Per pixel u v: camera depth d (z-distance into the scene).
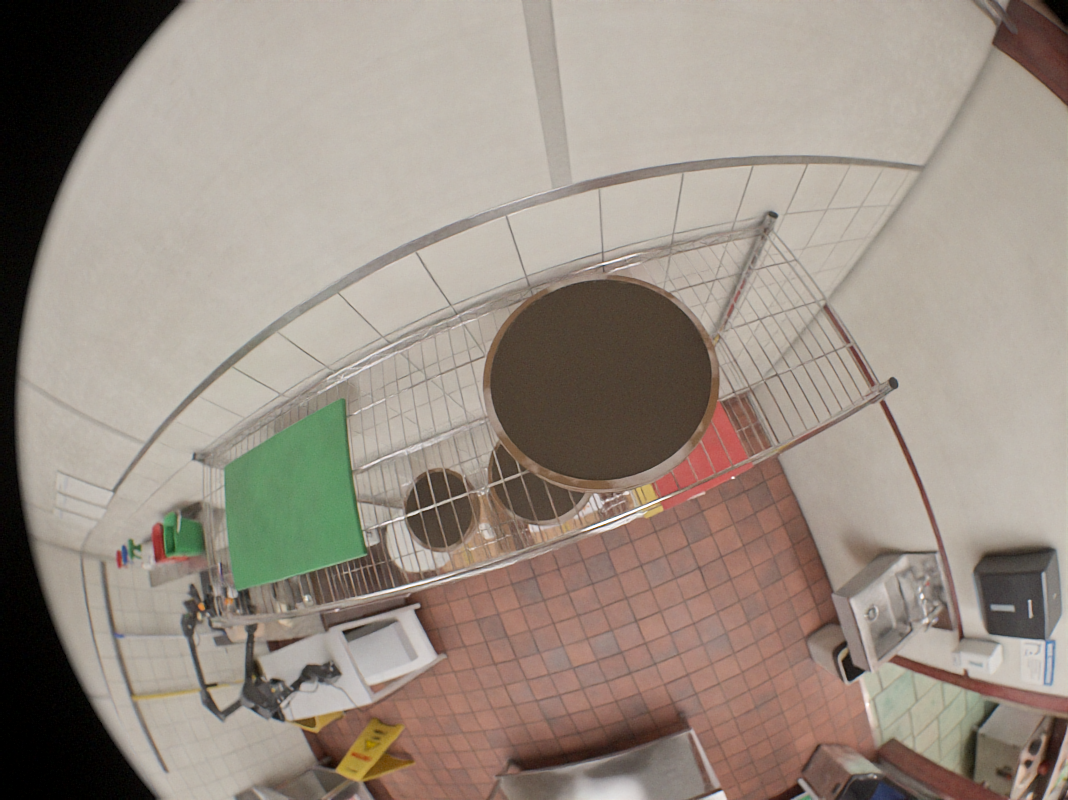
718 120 0.413
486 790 1.398
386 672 1.578
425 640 1.691
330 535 0.456
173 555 0.474
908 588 1.096
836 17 0.216
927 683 1.499
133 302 0.157
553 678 1.745
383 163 0.305
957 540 0.861
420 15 0.157
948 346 0.772
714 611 1.874
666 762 1.333
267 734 0.954
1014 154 0.282
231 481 0.480
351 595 1.332
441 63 0.223
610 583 1.950
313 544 0.449
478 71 0.252
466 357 0.769
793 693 1.642
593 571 1.975
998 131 0.286
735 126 0.429
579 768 1.326
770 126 0.437
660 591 1.928
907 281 0.845
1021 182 0.308
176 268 0.199
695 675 1.737
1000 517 0.655
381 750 1.240
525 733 1.600
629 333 0.535
